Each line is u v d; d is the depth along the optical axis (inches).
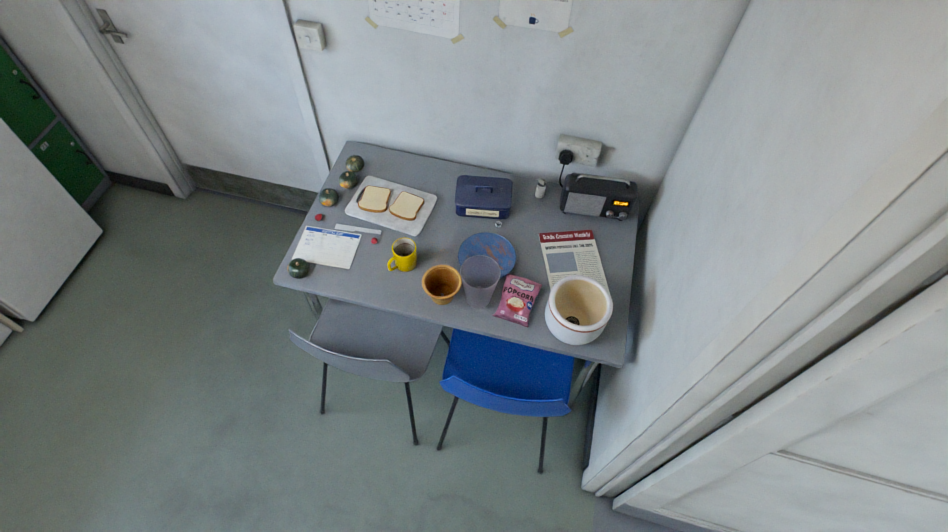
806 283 31.27
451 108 76.36
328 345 78.02
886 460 43.97
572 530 81.84
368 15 67.17
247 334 98.39
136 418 89.45
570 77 67.27
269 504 82.78
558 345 67.49
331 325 79.80
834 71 33.51
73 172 106.68
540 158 80.04
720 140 54.07
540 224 77.89
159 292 102.71
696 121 65.42
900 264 27.27
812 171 33.55
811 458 47.78
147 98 96.22
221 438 88.06
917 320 28.59
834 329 33.87
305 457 86.77
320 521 81.67
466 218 78.16
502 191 77.33
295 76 78.01
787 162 37.44
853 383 35.07
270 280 104.79
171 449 86.87
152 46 85.19
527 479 85.77
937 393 34.16
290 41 72.93
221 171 109.57
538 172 82.57
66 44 85.25
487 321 69.09
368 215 77.48
